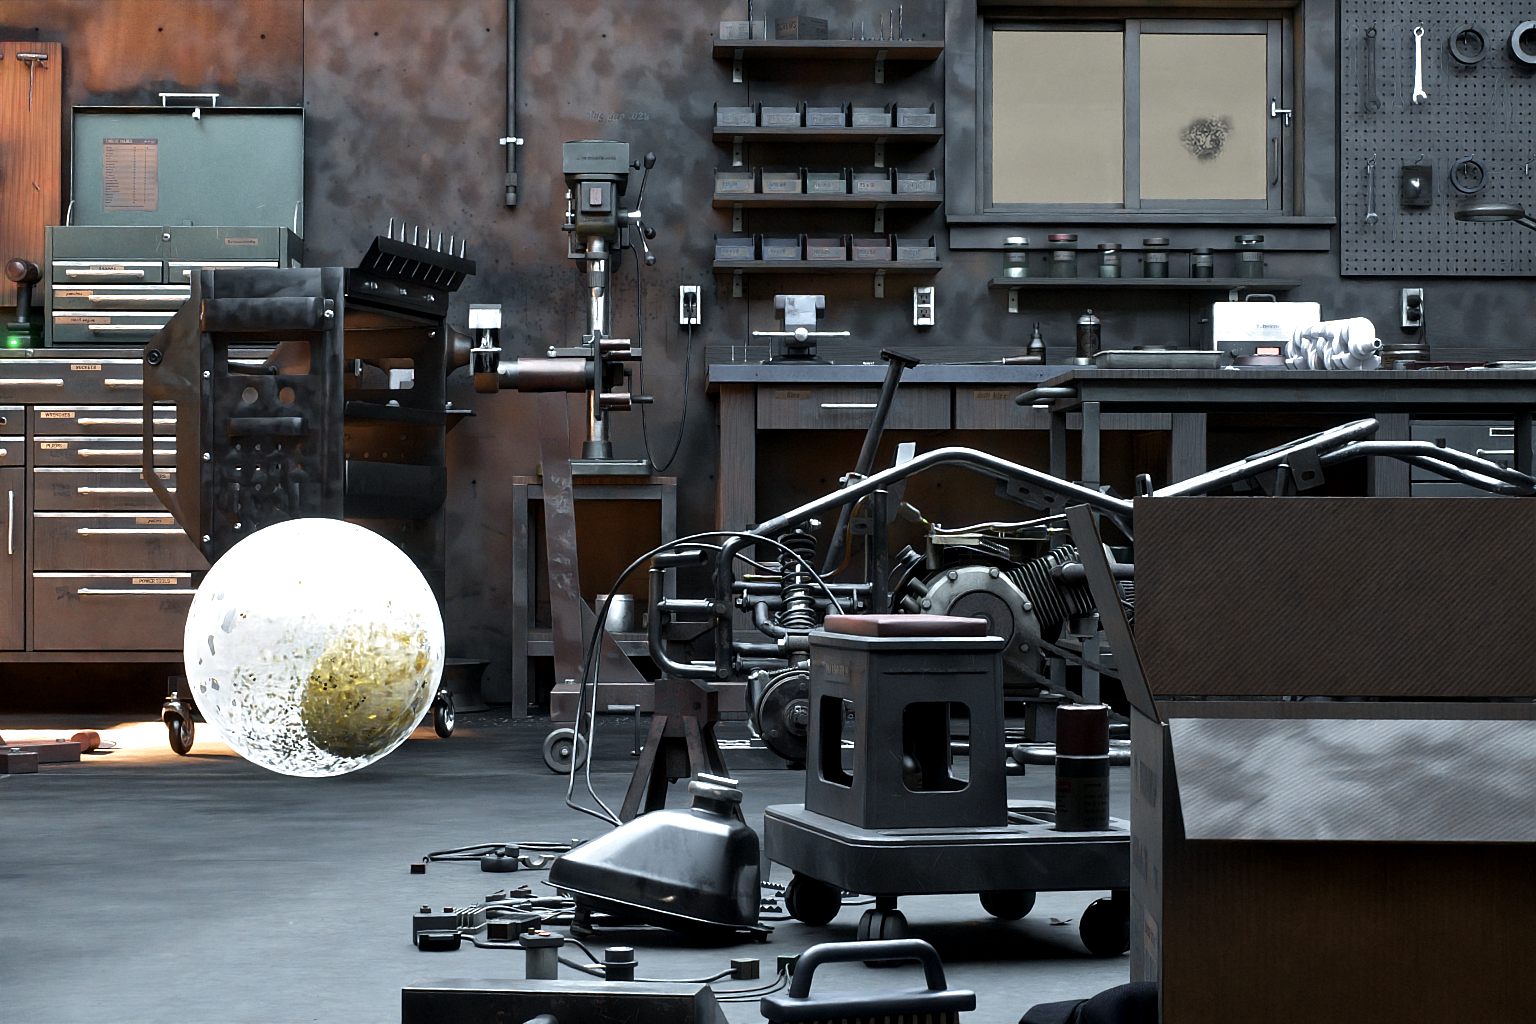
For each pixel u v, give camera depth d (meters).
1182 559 3.124
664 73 8.719
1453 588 3.106
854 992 2.895
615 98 8.714
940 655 3.512
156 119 8.661
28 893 4.098
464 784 5.930
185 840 4.822
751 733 6.326
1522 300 8.789
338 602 5.913
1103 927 3.478
